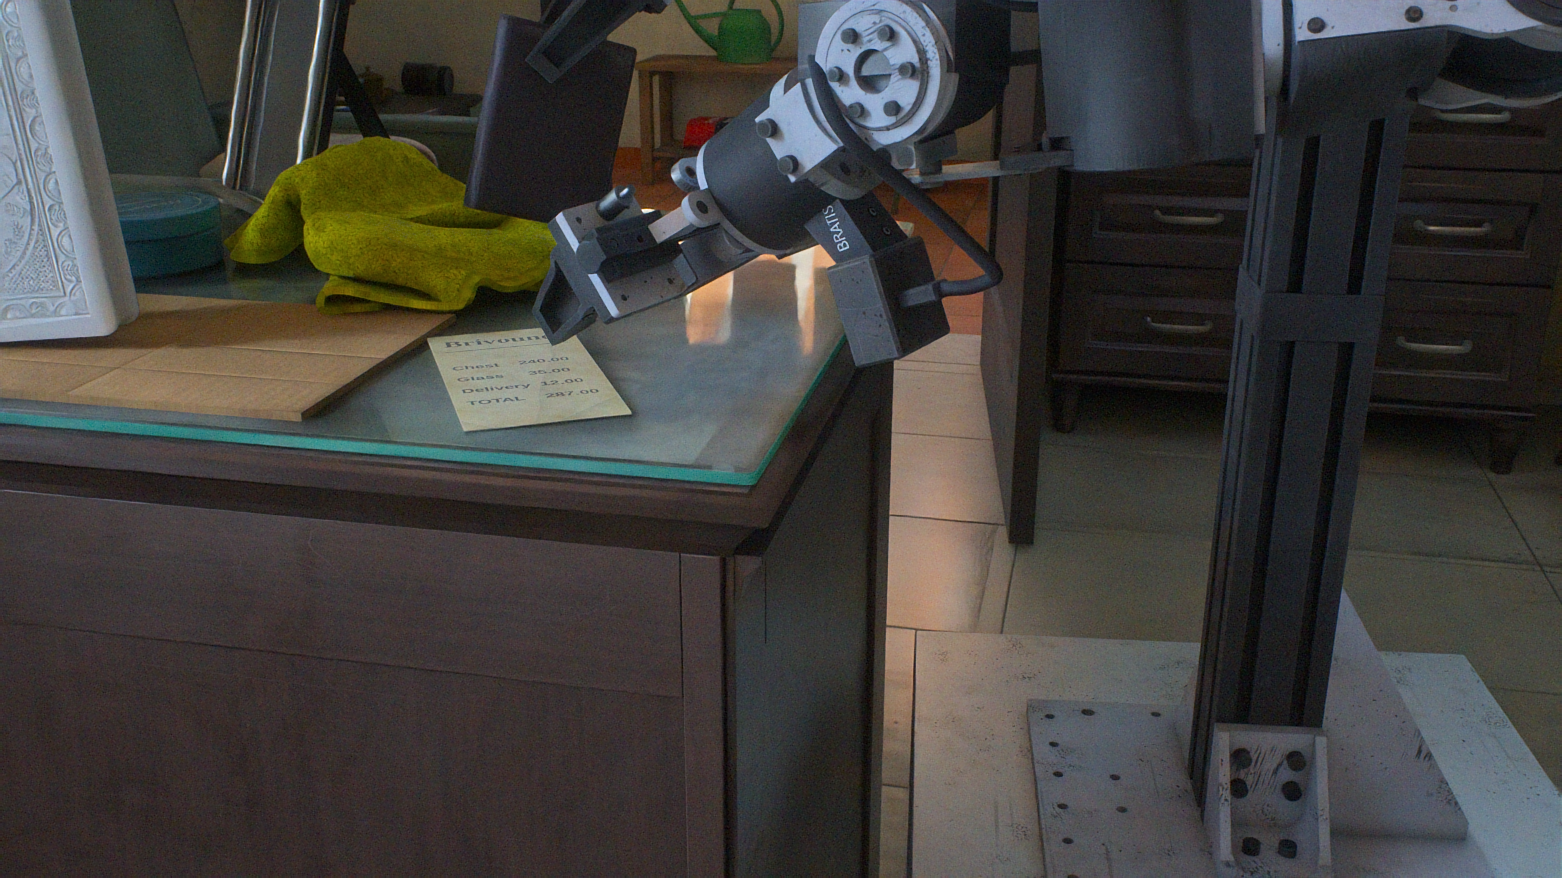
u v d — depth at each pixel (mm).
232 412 681
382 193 954
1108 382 2865
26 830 773
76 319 753
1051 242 2253
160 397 694
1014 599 2258
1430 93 556
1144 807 913
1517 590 2291
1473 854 870
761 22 5100
